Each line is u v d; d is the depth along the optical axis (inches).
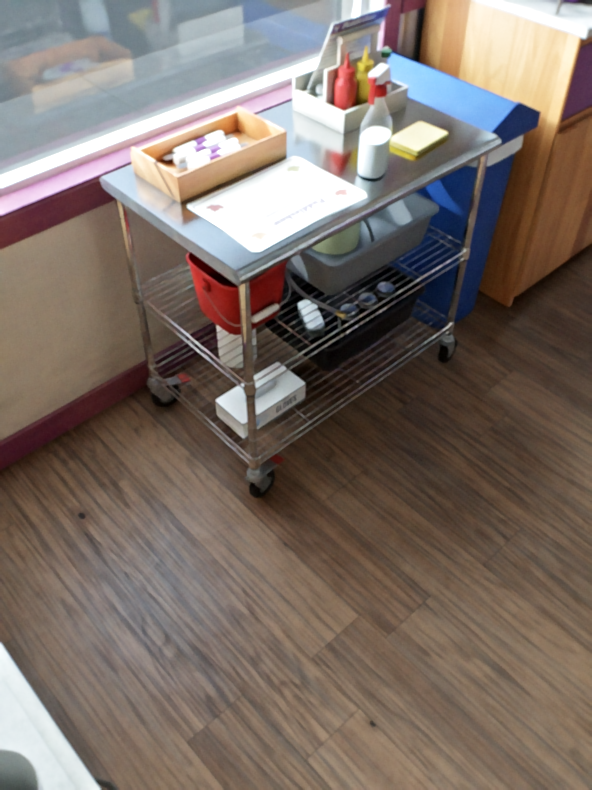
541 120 90.63
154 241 86.49
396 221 89.83
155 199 68.29
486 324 107.97
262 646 73.67
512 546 81.91
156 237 86.36
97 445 91.55
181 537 82.46
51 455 90.38
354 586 78.40
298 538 82.50
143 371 96.92
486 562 80.49
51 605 76.48
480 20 89.84
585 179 102.49
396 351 103.79
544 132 91.17
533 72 88.10
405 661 72.67
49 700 69.57
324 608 76.61
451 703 69.76
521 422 94.71
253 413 74.71
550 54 85.26
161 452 90.87
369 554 81.13
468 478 88.46
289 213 66.58
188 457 90.36
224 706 69.44
